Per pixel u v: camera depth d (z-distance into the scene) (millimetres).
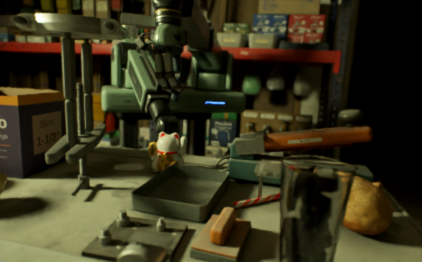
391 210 468
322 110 2374
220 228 405
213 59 1112
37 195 569
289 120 2370
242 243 418
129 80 1138
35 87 3252
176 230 458
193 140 1525
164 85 656
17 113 622
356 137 637
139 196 522
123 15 1293
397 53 5009
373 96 5263
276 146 681
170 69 626
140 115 1364
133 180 680
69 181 651
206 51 1008
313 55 1769
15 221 469
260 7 2179
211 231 406
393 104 5157
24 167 650
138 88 1022
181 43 640
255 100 2727
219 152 2223
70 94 511
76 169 732
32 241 418
